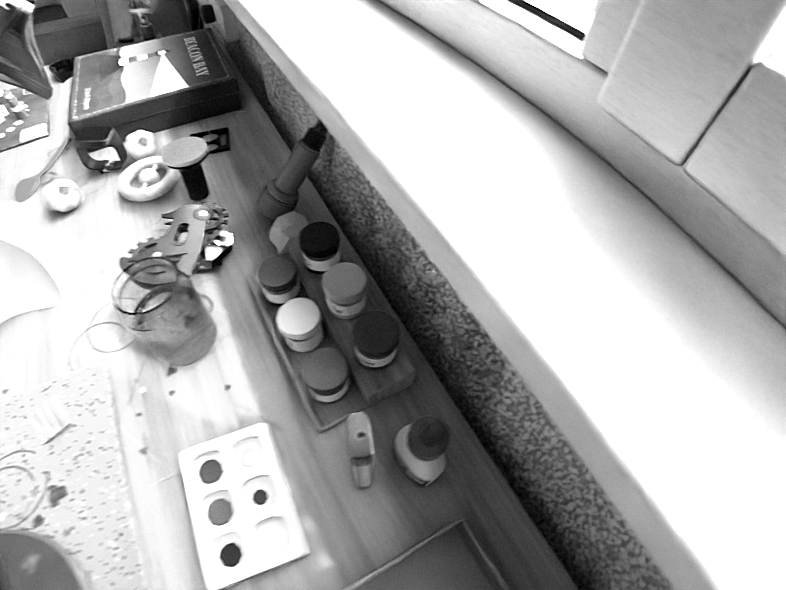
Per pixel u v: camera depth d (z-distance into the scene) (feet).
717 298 0.600
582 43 0.709
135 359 1.225
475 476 1.113
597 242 0.647
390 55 0.996
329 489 1.062
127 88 1.856
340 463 1.107
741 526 0.396
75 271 1.403
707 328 0.562
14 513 0.910
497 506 1.066
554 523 1.076
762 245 0.561
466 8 0.932
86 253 1.457
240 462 1.065
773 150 0.449
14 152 1.806
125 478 1.005
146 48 2.150
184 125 1.997
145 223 1.571
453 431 1.187
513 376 0.976
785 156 0.439
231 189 1.721
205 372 1.227
